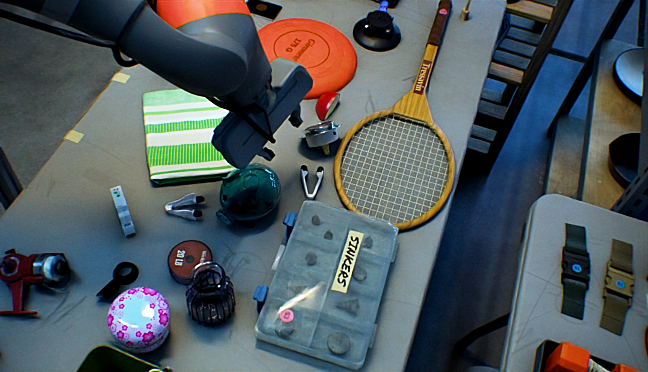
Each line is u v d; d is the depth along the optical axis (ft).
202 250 3.534
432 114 4.406
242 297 3.469
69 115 7.289
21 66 7.692
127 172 3.910
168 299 3.428
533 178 7.264
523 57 6.426
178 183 3.890
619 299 3.620
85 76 7.675
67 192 3.788
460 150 4.228
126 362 3.002
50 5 2.479
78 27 2.613
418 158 4.158
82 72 7.711
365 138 4.226
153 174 3.822
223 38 2.691
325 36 4.670
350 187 3.973
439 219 3.880
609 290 3.647
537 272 3.709
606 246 3.857
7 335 3.242
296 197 3.896
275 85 3.291
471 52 4.827
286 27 4.701
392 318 3.463
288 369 3.249
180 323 3.352
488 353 5.951
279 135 4.183
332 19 4.932
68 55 7.865
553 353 3.255
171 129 4.094
